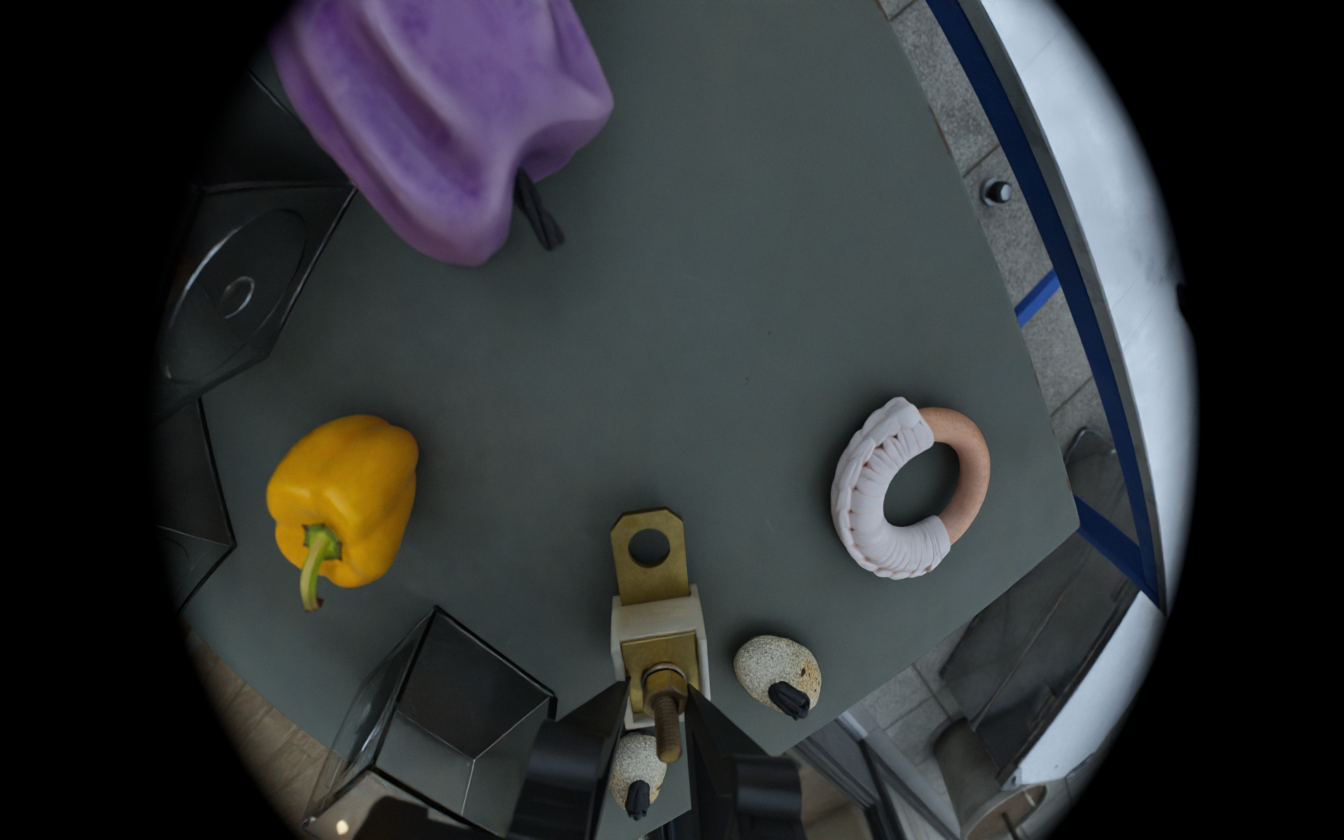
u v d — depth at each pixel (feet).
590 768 0.394
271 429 0.576
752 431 0.642
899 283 0.588
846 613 0.778
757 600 0.748
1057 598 3.416
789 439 0.651
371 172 0.320
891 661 0.835
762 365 0.609
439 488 0.628
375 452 0.463
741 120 0.507
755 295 0.577
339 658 0.721
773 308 0.584
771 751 0.894
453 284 0.539
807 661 0.747
